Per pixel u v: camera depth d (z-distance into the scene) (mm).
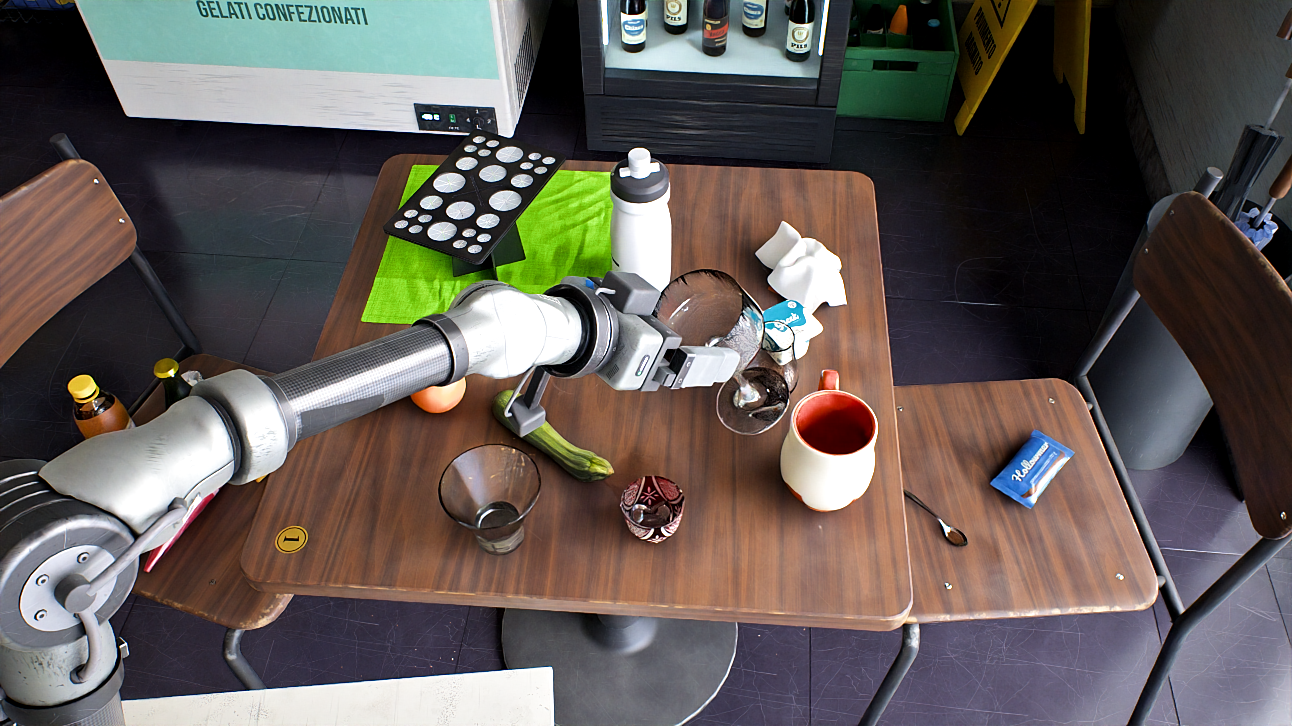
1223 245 1366
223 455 573
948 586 1436
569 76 2982
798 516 1164
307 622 1912
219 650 1879
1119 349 1954
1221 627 1889
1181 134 2477
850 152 2755
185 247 2548
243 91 2659
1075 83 2742
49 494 521
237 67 2606
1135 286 1528
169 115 2739
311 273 2486
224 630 1903
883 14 3025
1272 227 1618
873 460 1118
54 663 540
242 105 2691
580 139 2800
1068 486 1539
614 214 1285
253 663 1862
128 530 536
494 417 1256
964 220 2583
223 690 1831
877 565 1124
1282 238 1837
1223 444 2145
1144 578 1442
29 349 2342
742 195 1508
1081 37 2605
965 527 1496
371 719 1006
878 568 1122
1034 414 1624
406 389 671
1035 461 1534
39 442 2177
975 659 1854
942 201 2628
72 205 1492
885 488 1186
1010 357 2299
